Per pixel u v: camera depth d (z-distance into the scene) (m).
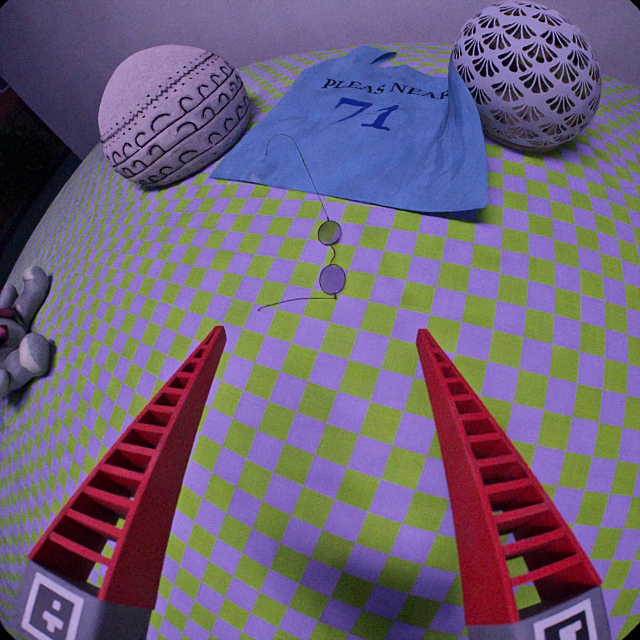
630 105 0.207
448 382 0.104
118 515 0.072
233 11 0.449
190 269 0.271
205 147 0.316
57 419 0.255
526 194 0.203
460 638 0.100
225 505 0.175
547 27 0.113
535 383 0.153
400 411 0.172
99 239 0.366
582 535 0.104
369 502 0.155
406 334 0.190
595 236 0.172
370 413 0.177
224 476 0.184
